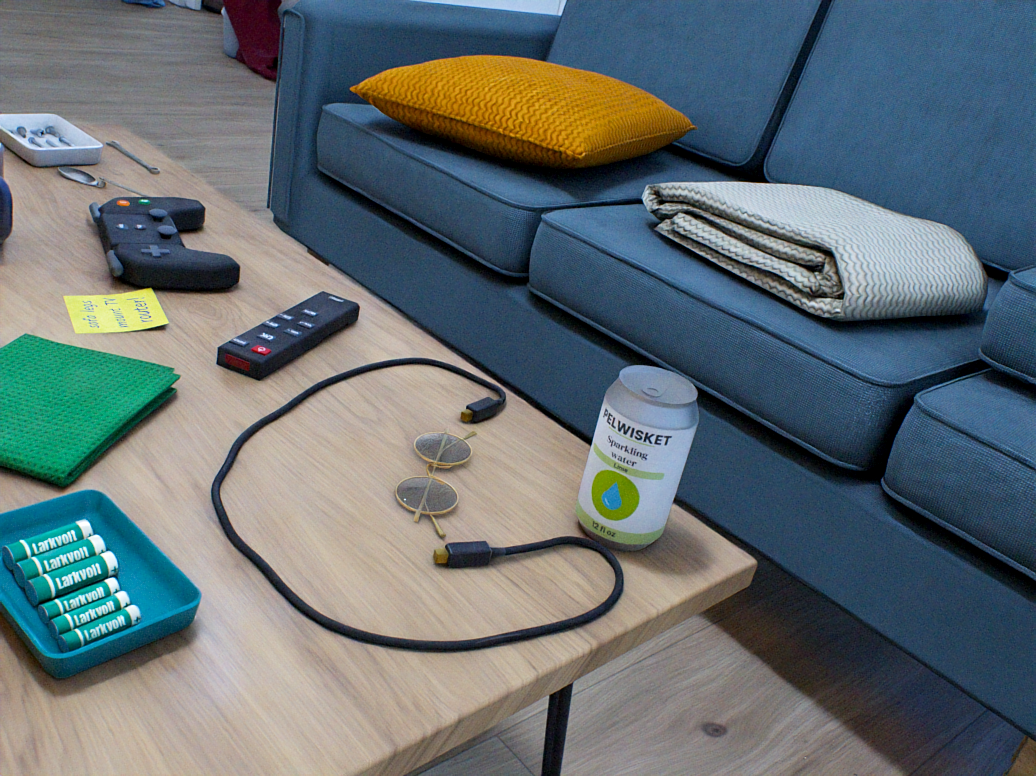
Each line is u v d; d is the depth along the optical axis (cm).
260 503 68.5
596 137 149.0
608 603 65.4
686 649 134.4
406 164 161.3
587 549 71.2
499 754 112.2
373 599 62.1
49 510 61.1
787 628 142.8
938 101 151.5
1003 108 145.1
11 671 51.7
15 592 56.1
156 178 123.0
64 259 97.1
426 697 55.7
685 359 124.8
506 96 151.8
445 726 54.4
